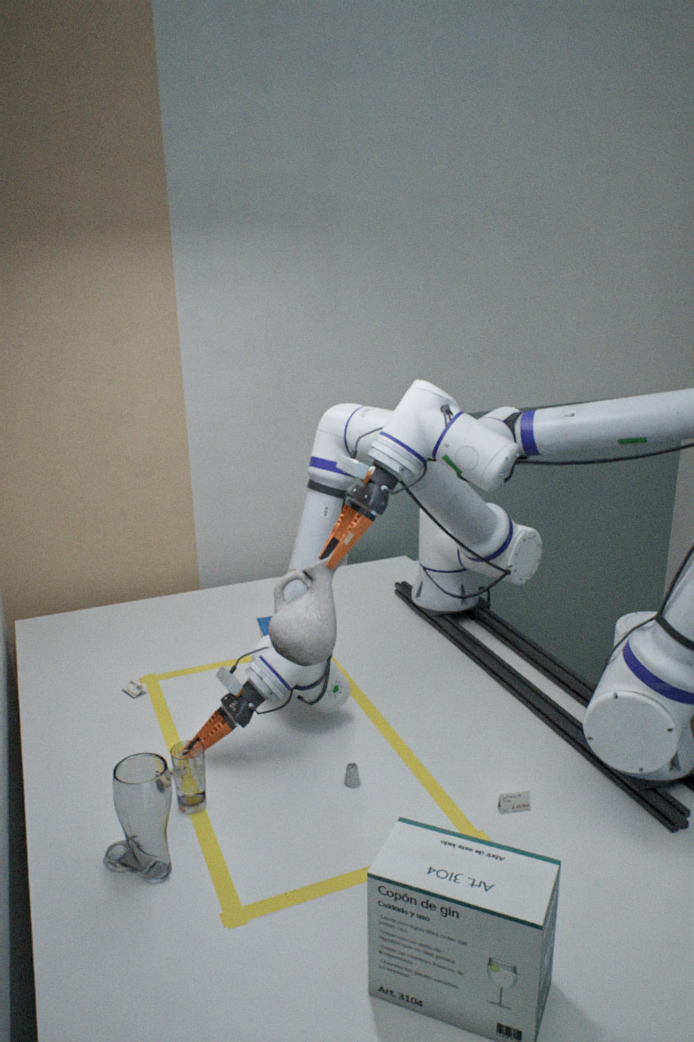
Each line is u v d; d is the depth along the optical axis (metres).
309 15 2.363
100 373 2.449
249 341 2.582
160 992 1.237
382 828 1.573
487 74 2.603
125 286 2.401
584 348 3.041
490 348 2.899
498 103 2.644
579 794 1.659
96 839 1.559
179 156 2.350
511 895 1.108
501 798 1.604
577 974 1.254
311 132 2.462
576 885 1.426
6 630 2.545
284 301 2.584
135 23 2.213
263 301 2.560
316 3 2.361
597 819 1.587
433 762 1.769
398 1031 1.169
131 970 1.276
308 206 2.523
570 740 1.814
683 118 2.904
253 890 1.429
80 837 1.565
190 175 2.376
